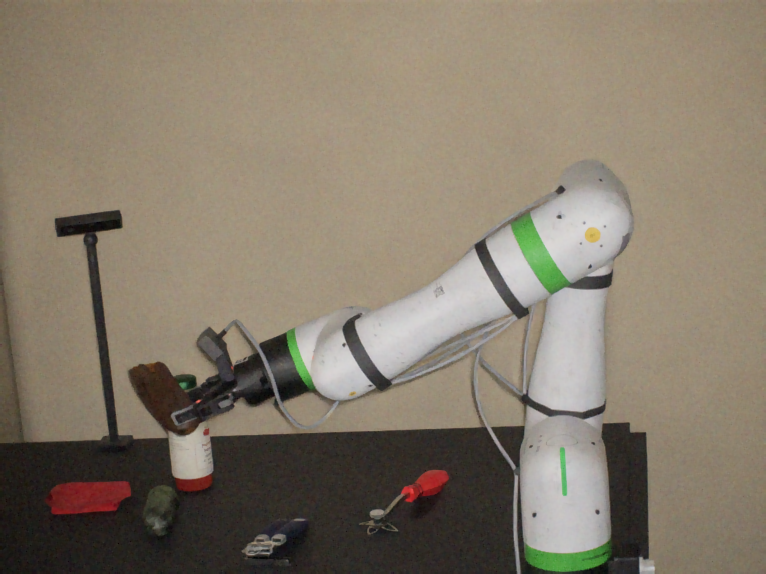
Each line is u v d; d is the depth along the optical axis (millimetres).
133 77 4456
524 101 4362
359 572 3423
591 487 3179
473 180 4424
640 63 4309
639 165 4370
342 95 4409
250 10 4382
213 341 3319
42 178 4547
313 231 4502
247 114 4447
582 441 3228
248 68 4418
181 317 4597
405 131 4413
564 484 3165
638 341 4478
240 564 3492
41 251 4595
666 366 4486
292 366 3294
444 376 4557
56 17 4440
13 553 3611
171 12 4405
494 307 3114
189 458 3800
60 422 4706
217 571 3471
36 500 3847
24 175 4550
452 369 4550
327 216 4488
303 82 4411
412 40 4356
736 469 4532
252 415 4641
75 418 4698
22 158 4540
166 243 4552
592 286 3286
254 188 4491
